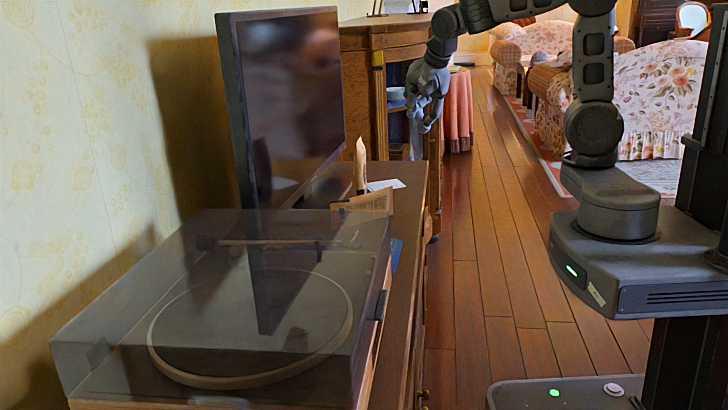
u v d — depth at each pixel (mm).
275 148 1145
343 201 1216
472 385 1782
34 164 716
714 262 861
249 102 1011
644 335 1993
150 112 998
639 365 1836
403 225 1252
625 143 3946
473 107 6249
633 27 9183
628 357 1879
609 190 978
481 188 3603
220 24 936
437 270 2547
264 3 1622
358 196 1240
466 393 1748
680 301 858
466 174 3904
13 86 681
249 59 1005
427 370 1865
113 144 887
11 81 677
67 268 780
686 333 1095
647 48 3733
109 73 875
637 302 857
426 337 2047
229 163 1366
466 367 1870
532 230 2925
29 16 706
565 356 1900
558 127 4185
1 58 662
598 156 1090
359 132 2259
